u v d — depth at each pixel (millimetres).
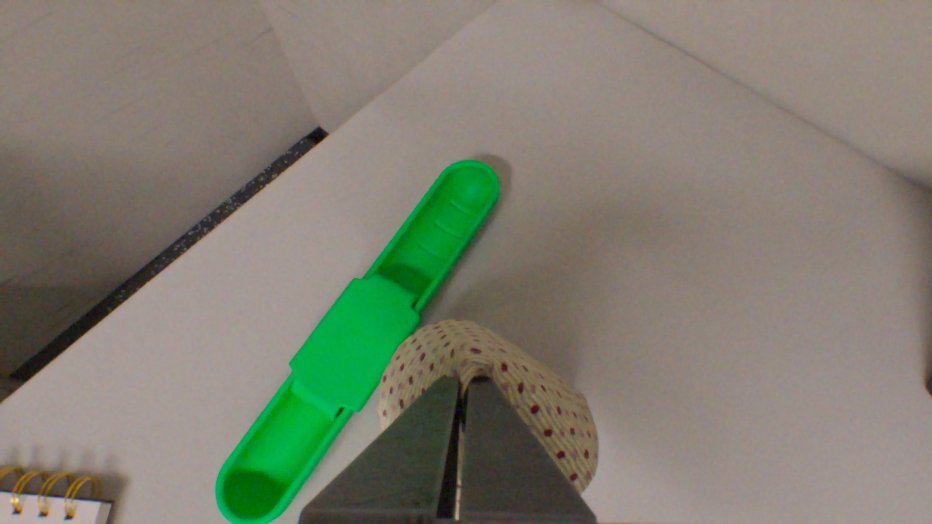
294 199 311
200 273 295
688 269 278
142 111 846
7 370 963
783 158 302
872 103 281
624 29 350
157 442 257
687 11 323
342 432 254
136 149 880
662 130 315
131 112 833
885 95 273
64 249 896
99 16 715
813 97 303
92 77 758
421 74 345
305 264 293
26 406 269
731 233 285
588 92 330
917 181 293
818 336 259
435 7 517
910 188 289
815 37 279
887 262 272
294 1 767
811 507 228
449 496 108
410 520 73
